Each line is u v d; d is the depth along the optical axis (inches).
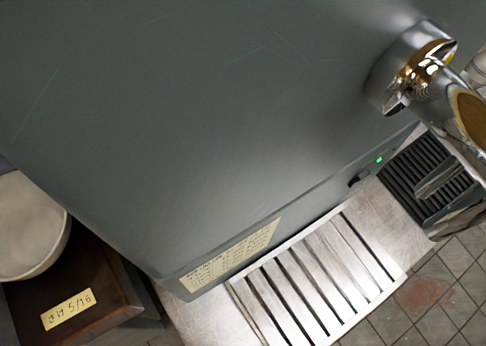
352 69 5.06
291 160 6.97
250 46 3.25
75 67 2.27
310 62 4.17
